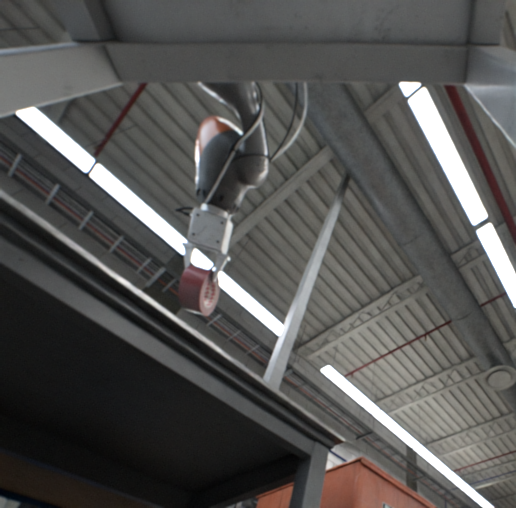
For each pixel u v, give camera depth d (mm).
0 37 3100
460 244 4720
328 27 293
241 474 984
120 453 899
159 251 4473
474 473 9346
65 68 249
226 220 834
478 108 3565
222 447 878
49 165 3661
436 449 8587
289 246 4678
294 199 4229
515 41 3193
